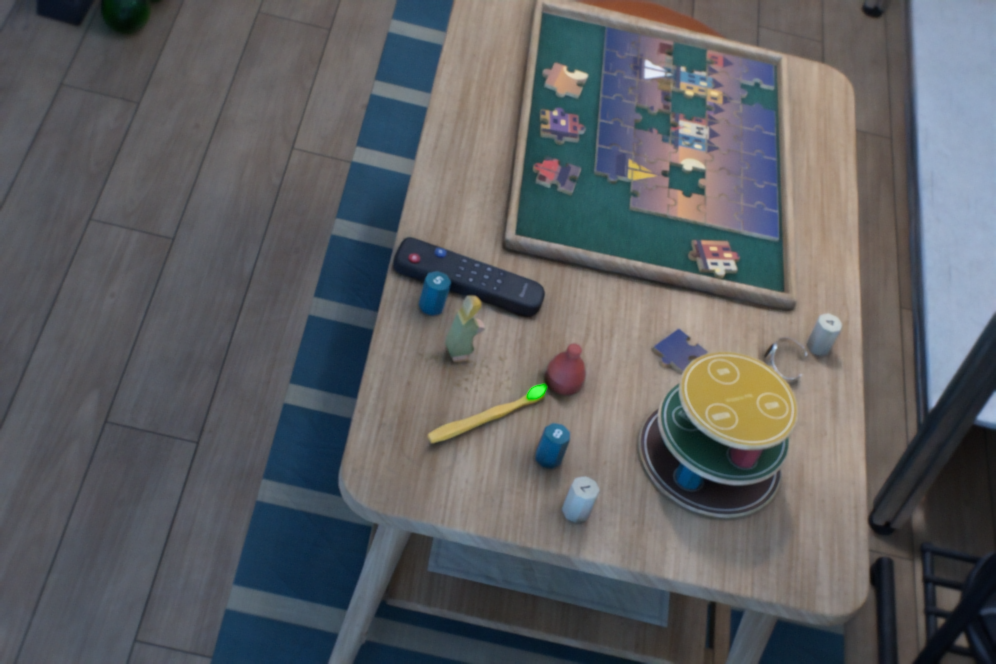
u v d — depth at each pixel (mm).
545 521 1657
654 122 2086
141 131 2573
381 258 2492
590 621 1948
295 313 2394
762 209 2011
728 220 1986
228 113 2639
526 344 1807
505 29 2159
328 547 2139
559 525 1657
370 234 2520
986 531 2387
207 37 2748
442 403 1729
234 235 2470
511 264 1882
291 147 2617
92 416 2205
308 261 2465
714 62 2183
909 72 2743
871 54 3093
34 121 2541
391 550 1775
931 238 2421
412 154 2655
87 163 2505
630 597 1980
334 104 2703
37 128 2532
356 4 2883
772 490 1734
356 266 2471
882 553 2322
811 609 1652
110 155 2526
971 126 2617
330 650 2042
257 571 2095
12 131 2518
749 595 1648
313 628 2057
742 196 2020
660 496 1707
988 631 2023
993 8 2848
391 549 1773
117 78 2640
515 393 1758
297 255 2469
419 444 1688
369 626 2075
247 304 2387
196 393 2264
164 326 2330
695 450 1684
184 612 2042
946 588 2305
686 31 2235
